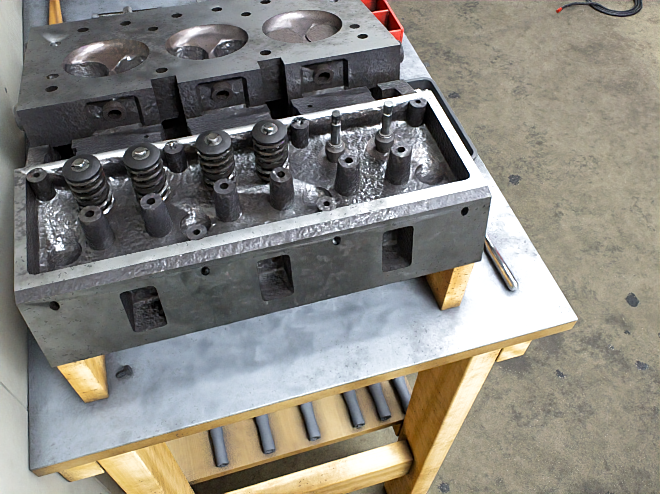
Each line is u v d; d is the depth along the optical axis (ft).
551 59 7.721
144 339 1.695
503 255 2.280
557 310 2.145
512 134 6.913
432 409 2.954
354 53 2.110
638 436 4.903
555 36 8.005
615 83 7.467
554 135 6.915
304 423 3.574
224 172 1.785
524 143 6.832
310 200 1.821
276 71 2.132
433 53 7.752
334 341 2.060
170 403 1.923
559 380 5.174
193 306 1.668
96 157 1.666
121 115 2.032
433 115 1.923
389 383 3.729
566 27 8.125
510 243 2.314
